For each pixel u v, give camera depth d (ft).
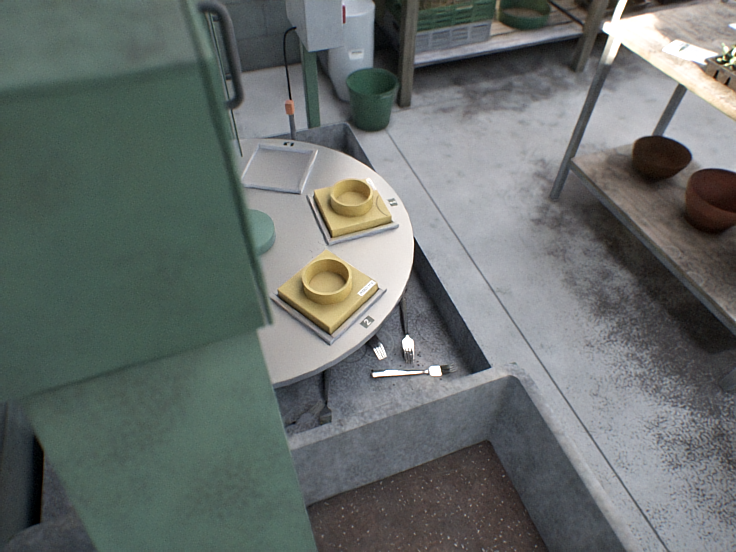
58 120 0.947
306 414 3.586
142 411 1.680
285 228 4.240
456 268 7.454
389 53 11.611
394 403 2.812
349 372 3.877
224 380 1.735
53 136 0.965
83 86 0.922
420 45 10.120
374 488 2.951
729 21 6.422
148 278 1.303
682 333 6.767
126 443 1.702
